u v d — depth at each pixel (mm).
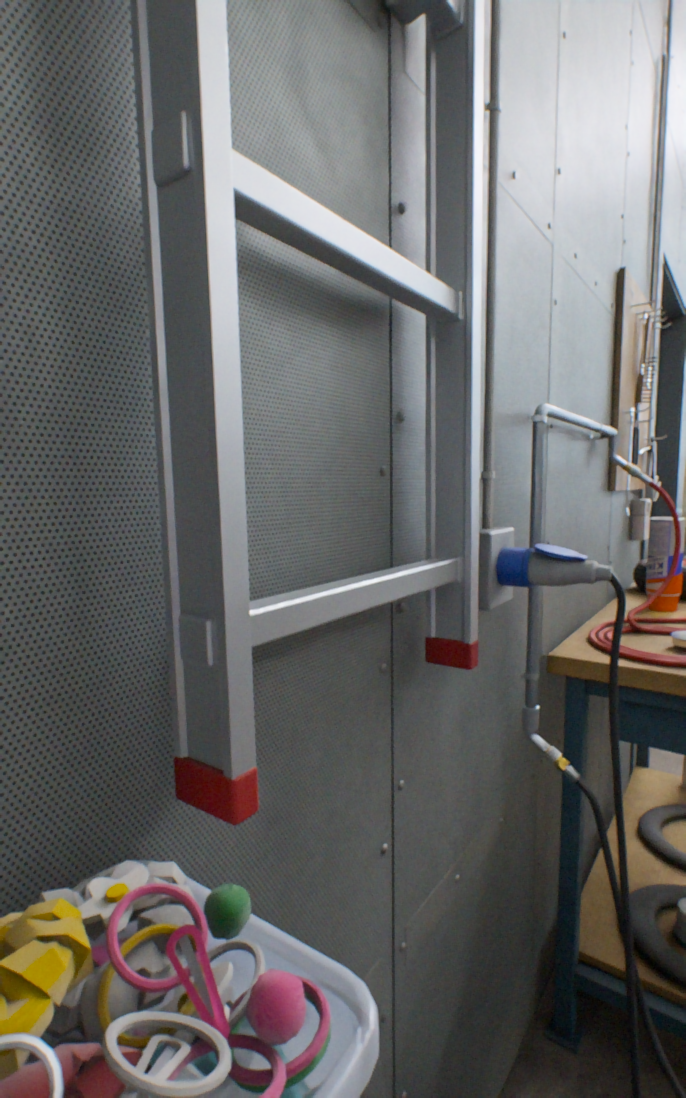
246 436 460
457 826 868
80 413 347
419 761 750
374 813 663
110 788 379
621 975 1205
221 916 287
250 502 469
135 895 272
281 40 465
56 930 231
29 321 319
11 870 330
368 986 675
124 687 383
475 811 926
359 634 614
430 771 779
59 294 332
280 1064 219
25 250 315
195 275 341
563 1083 1167
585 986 1214
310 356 519
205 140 323
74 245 337
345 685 598
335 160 531
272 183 390
